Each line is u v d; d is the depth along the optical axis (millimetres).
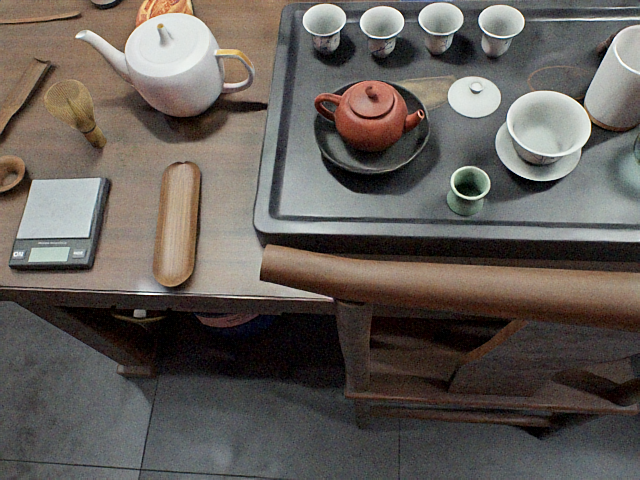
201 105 788
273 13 926
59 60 914
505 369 760
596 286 369
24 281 741
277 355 1406
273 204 711
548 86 769
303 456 1297
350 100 676
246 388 1375
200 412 1358
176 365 1413
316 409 1341
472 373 792
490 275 383
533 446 1271
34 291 743
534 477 1243
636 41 683
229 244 743
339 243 698
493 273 384
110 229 766
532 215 685
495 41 758
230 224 756
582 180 701
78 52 919
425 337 938
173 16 770
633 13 809
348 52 823
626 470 1236
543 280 376
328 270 396
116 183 799
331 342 1410
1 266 753
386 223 682
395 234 674
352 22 849
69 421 1371
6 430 1373
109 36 930
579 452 1258
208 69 752
